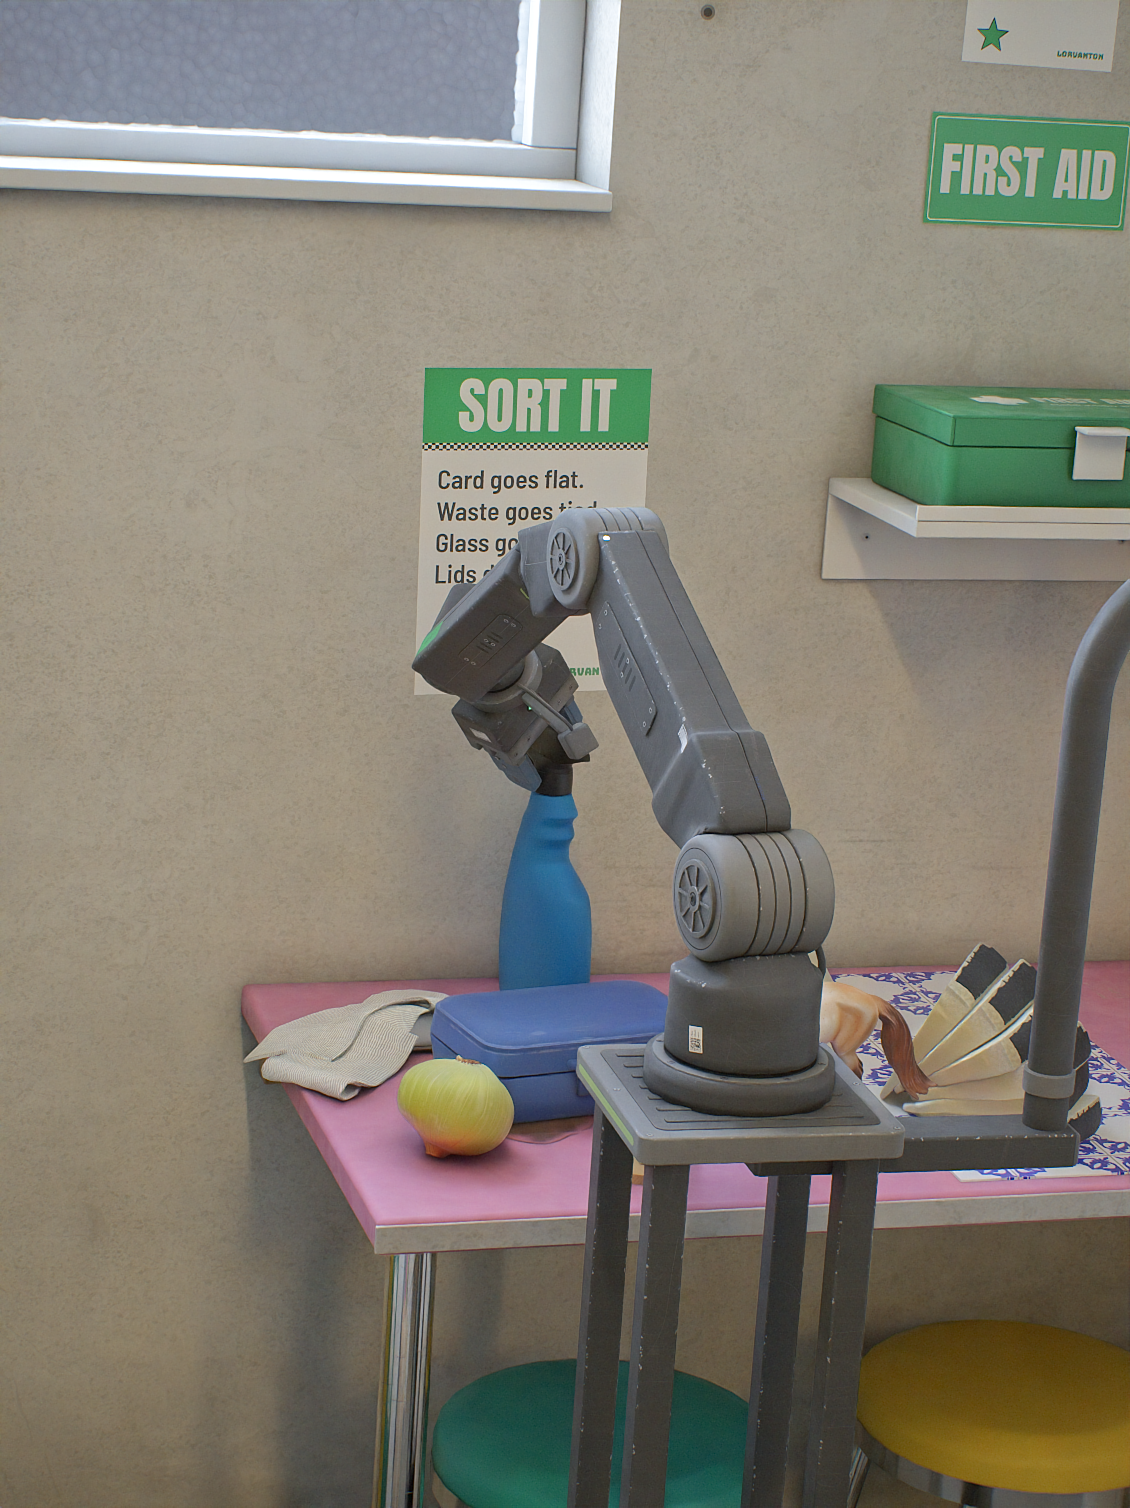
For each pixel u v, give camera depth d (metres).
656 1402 2.276
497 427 2.946
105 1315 3.057
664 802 2.338
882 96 2.967
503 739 2.820
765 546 3.045
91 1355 3.064
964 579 3.103
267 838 2.984
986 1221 2.625
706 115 2.927
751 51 2.923
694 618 2.390
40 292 2.806
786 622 3.070
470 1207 2.520
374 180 2.856
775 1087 2.254
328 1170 3.082
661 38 2.898
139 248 2.820
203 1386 3.103
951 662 3.126
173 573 2.899
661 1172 2.233
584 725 2.771
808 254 2.985
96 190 2.778
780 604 3.064
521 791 3.040
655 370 2.973
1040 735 3.172
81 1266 3.039
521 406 2.947
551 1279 3.174
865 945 3.177
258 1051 2.845
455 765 3.016
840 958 3.173
